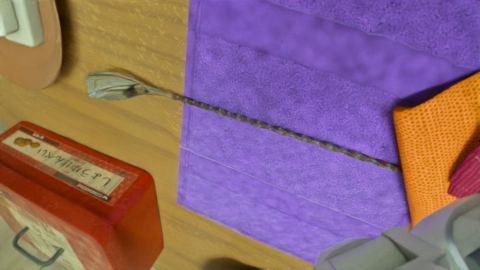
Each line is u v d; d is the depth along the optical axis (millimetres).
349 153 178
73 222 232
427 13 123
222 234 314
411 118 139
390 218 203
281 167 215
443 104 132
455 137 138
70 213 239
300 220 242
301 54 159
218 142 225
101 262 260
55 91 279
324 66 158
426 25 126
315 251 261
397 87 149
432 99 133
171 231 358
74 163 289
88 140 307
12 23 201
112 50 217
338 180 201
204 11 166
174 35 188
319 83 165
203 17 168
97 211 248
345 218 221
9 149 294
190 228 334
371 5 131
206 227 318
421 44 132
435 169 148
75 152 302
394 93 151
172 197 308
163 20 184
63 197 255
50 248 323
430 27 126
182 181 275
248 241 302
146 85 211
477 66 126
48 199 247
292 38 156
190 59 189
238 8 157
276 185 228
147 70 215
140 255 317
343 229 229
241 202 259
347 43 146
